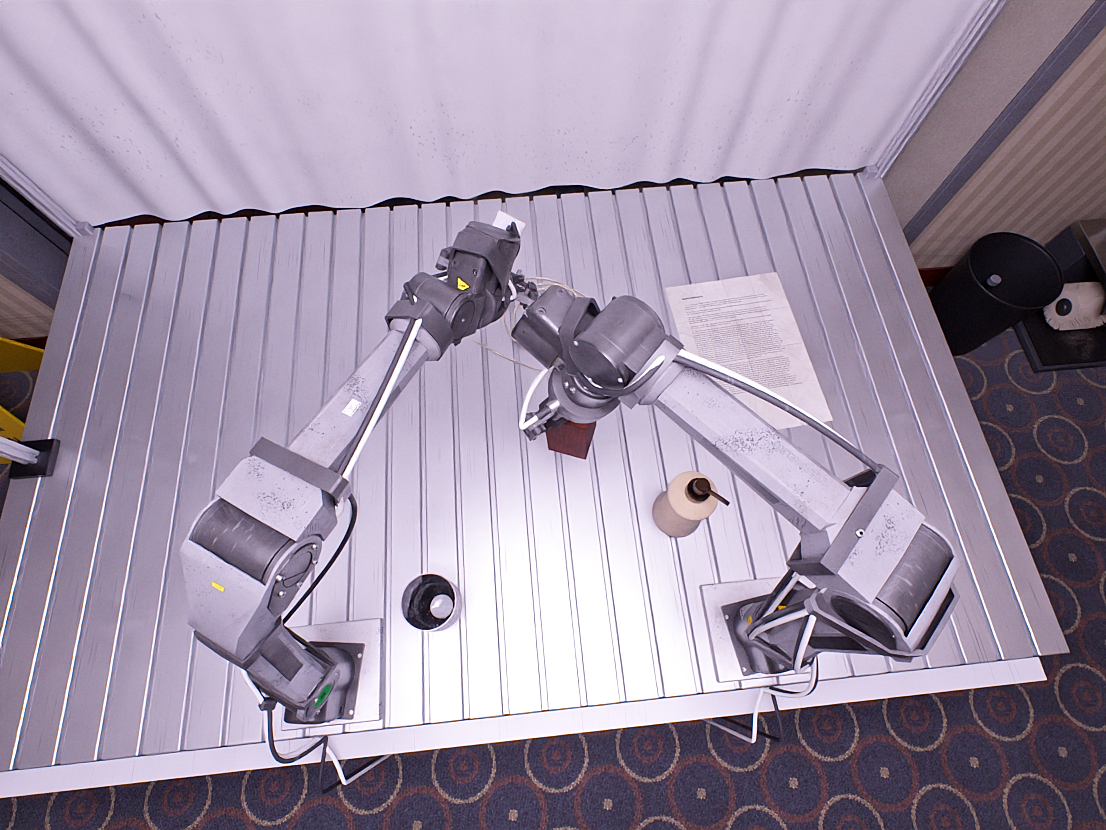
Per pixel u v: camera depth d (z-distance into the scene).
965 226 1.611
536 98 0.923
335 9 0.774
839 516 0.406
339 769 0.736
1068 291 1.644
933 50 0.909
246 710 0.773
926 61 0.926
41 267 1.439
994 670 0.801
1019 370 1.770
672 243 1.064
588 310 0.498
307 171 1.013
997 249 1.645
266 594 0.433
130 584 0.842
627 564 0.848
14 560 0.844
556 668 0.795
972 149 1.330
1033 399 1.734
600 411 0.560
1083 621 1.500
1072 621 1.500
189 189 1.032
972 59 1.110
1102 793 1.357
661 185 1.342
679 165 1.092
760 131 1.024
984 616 0.831
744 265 1.054
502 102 0.921
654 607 0.826
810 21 0.844
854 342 1.003
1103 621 1.500
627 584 0.837
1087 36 1.087
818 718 1.412
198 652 0.799
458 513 0.886
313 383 0.953
